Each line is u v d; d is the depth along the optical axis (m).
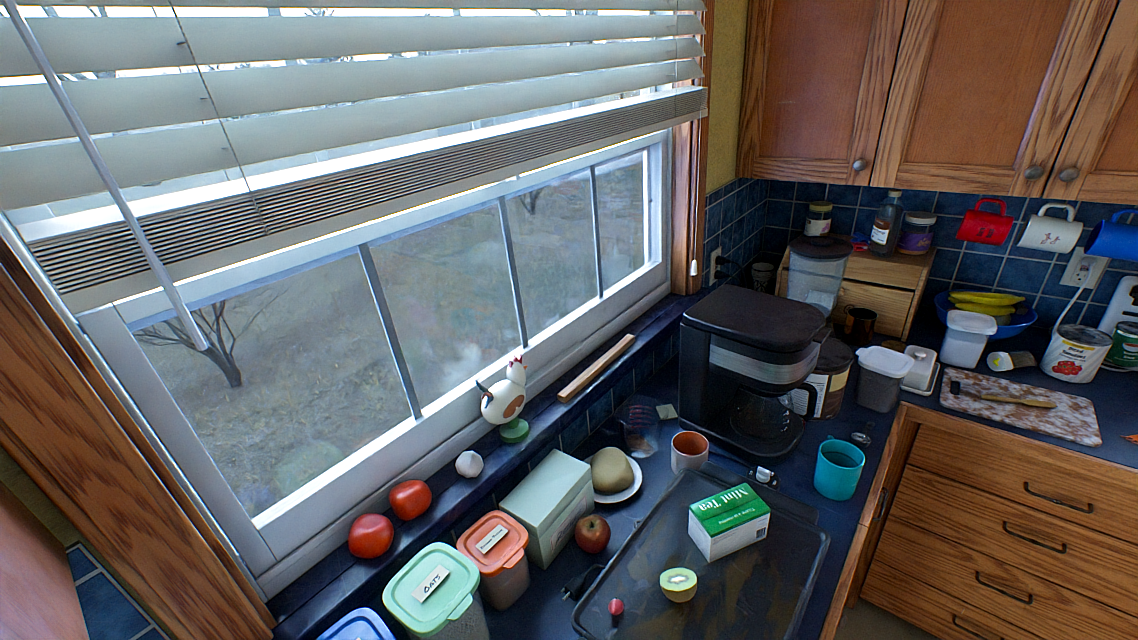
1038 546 1.158
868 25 1.158
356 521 0.751
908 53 1.127
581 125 0.824
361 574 0.727
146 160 0.423
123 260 0.418
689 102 1.086
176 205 0.436
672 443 1.042
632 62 0.907
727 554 0.822
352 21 0.534
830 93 1.266
